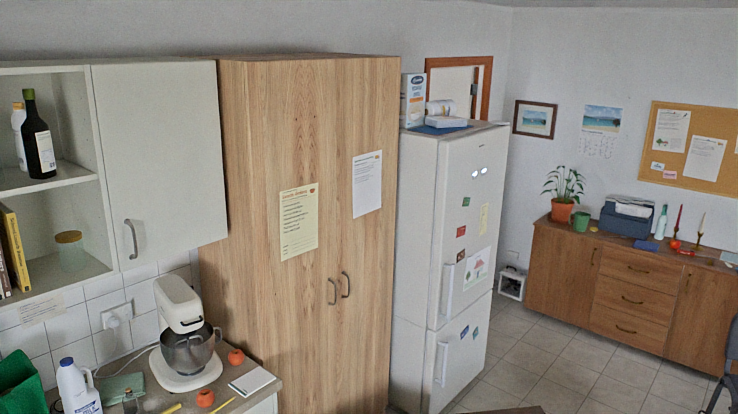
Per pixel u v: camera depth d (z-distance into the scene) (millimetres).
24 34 1573
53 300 1809
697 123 3421
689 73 3395
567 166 4088
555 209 3915
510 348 3707
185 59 1762
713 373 3319
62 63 1476
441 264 2600
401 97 2635
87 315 1921
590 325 3810
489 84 4025
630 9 3520
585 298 3788
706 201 3501
